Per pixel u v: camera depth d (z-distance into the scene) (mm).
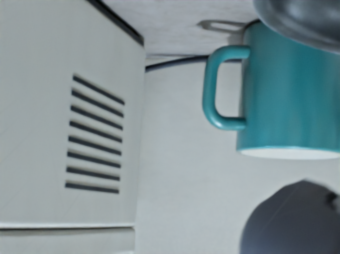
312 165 528
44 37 335
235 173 545
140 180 568
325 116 416
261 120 423
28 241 321
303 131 411
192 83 566
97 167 412
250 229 84
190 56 563
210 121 430
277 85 420
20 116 313
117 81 444
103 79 419
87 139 395
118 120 447
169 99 570
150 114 573
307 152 482
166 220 557
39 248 333
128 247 471
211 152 554
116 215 446
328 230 76
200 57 552
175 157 562
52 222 349
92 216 404
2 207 296
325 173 524
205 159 554
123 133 458
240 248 87
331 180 522
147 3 421
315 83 417
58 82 354
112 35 433
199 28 474
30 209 324
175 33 491
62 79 359
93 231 407
